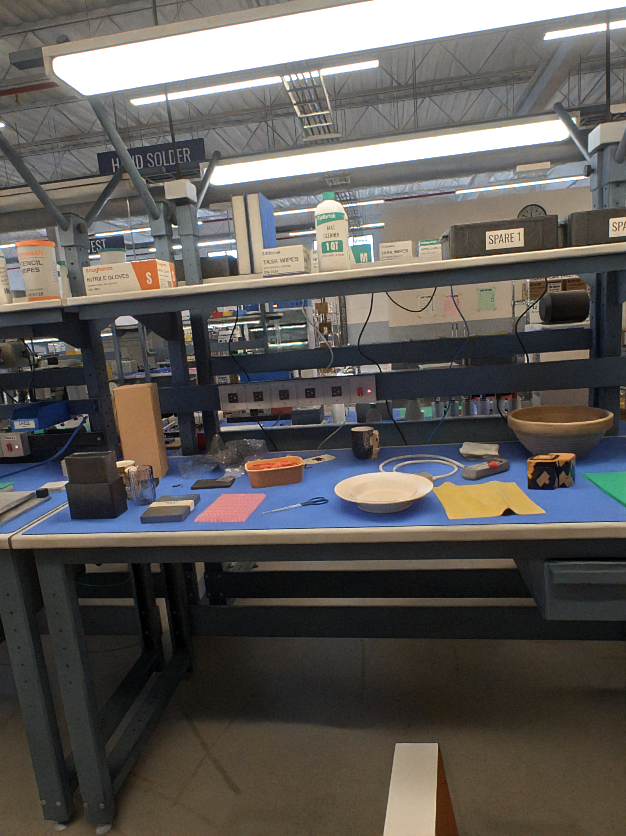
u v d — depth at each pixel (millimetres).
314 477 1586
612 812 1441
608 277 1683
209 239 10780
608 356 1730
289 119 8584
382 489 1377
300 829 1469
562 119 2002
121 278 1564
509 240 1401
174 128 8551
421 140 2132
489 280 1414
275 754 1732
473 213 6652
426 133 2125
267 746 1768
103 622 2189
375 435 1708
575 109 2073
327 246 1460
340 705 1927
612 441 1702
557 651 2123
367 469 1622
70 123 7927
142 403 1669
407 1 1152
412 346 1886
